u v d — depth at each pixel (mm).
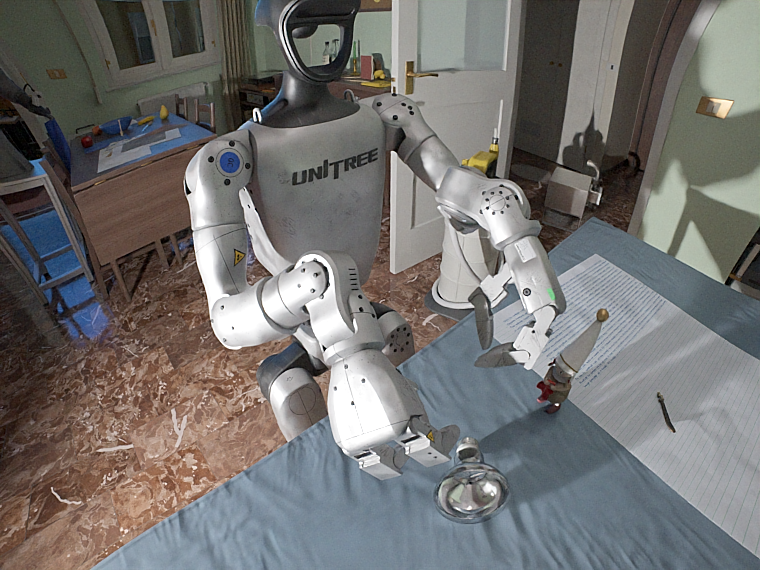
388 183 2607
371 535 365
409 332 817
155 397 1436
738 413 452
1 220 2862
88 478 1110
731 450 408
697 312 638
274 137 446
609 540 339
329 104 485
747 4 1099
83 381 1458
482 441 458
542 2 2840
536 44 3124
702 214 1463
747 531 338
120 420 1324
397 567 337
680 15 2756
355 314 365
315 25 421
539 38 3066
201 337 1724
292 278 383
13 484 1081
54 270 2171
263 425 1376
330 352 359
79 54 2613
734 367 522
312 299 379
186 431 1325
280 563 334
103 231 1569
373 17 2473
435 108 1714
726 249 1426
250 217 542
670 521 347
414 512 387
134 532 987
